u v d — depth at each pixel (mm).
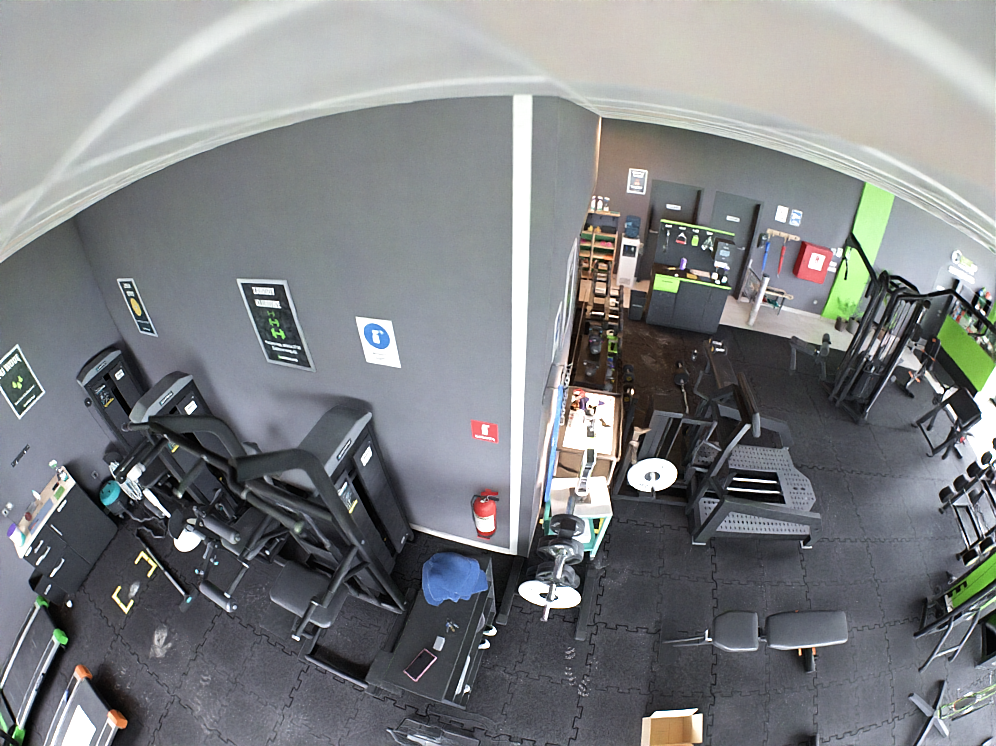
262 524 1774
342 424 1965
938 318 5163
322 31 165
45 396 1977
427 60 341
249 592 2481
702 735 1643
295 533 2053
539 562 2905
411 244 1481
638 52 249
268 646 2143
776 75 201
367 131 1210
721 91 377
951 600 1632
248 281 1833
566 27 195
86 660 1376
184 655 1867
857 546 2592
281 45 171
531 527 2719
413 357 1867
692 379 4775
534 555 2957
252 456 1040
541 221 1295
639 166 5840
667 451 3054
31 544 1427
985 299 4103
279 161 1352
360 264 1601
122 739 980
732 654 2105
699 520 2943
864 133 287
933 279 4694
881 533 2624
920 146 191
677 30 162
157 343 2669
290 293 1820
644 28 172
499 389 1848
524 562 2907
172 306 2235
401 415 2179
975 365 3942
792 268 5993
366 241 1520
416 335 1774
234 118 507
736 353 5271
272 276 1779
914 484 2994
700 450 3617
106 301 2615
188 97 218
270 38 149
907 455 3378
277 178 1408
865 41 72
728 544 2895
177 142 545
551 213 1268
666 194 6136
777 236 5752
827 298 6045
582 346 4060
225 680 1818
